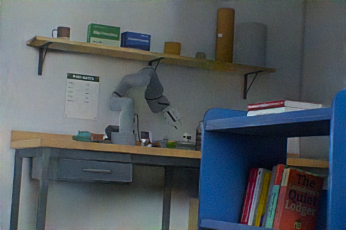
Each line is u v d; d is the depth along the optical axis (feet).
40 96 15.147
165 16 16.484
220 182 9.231
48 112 15.197
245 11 17.388
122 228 15.725
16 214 14.503
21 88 14.989
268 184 9.037
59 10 15.439
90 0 15.748
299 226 8.616
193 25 16.772
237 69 16.596
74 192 15.324
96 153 13.287
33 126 15.045
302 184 8.671
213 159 9.210
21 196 14.848
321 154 16.959
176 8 16.614
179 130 16.450
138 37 15.525
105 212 15.586
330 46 17.031
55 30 15.374
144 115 16.111
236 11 17.282
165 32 16.458
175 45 15.830
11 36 14.970
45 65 15.234
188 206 16.425
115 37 15.312
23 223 14.830
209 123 9.100
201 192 9.108
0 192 14.674
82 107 15.506
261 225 8.957
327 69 17.053
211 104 16.839
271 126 8.088
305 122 7.390
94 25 15.148
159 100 14.904
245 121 8.323
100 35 15.185
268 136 9.576
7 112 14.836
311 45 17.712
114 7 15.973
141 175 15.990
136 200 15.903
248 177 9.384
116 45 15.309
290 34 17.893
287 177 8.605
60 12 15.446
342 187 6.848
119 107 14.067
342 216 6.826
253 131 8.942
